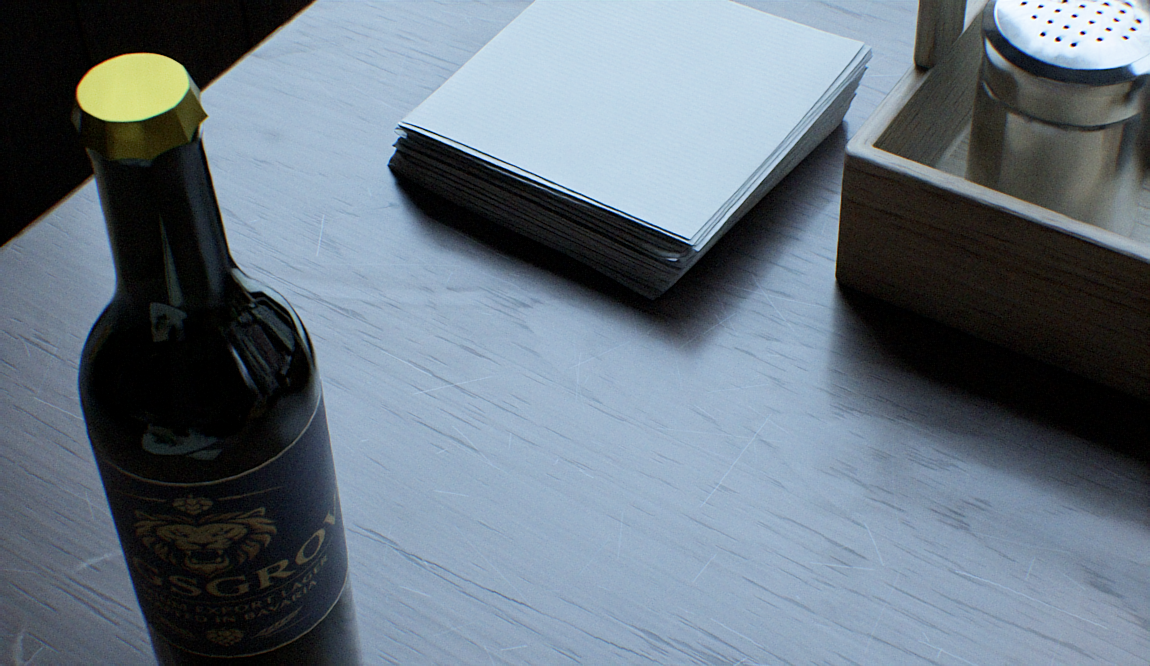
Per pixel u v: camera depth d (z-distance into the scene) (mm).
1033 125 624
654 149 677
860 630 569
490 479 611
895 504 600
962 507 599
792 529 595
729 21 724
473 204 692
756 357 644
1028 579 580
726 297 663
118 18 1218
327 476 498
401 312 662
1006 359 641
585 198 661
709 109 691
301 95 743
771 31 719
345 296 668
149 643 572
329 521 506
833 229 685
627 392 635
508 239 686
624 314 659
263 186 708
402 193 703
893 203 630
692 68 707
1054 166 631
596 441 621
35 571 591
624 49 716
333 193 704
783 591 579
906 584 580
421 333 655
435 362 646
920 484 605
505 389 637
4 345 656
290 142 724
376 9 779
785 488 606
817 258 675
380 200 701
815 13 770
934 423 622
